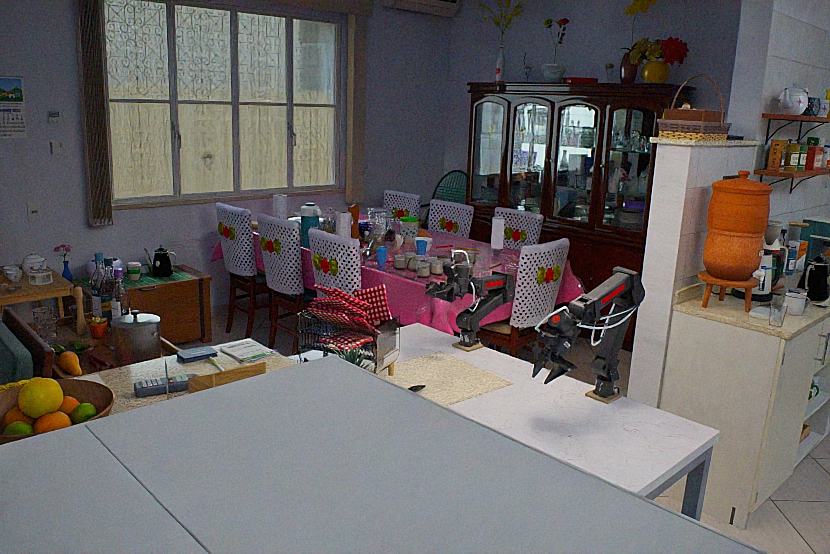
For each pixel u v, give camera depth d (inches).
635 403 88.82
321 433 4.25
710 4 184.01
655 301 116.50
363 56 225.37
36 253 173.35
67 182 175.05
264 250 172.06
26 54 162.17
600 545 3.23
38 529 3.16
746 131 126.57
